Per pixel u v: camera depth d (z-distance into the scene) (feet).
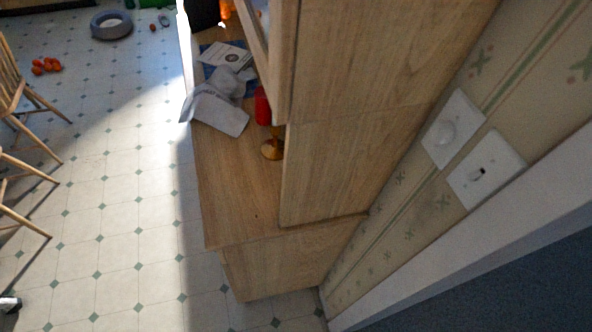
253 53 1.653
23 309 4.841
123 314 4.780
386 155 1.819
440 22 1.102
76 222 5.687
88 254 5.336
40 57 8.609
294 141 1.513
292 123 1.396
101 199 5.958
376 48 1.140
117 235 5.528
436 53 1.224
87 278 5.102
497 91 1.173
